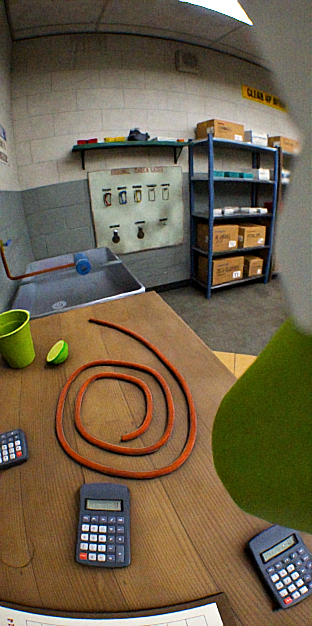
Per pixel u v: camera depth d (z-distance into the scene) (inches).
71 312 28.43
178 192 89.53
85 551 7.33
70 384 17.96
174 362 20.01
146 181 82.78
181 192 89.98
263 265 118.15
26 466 11.72
